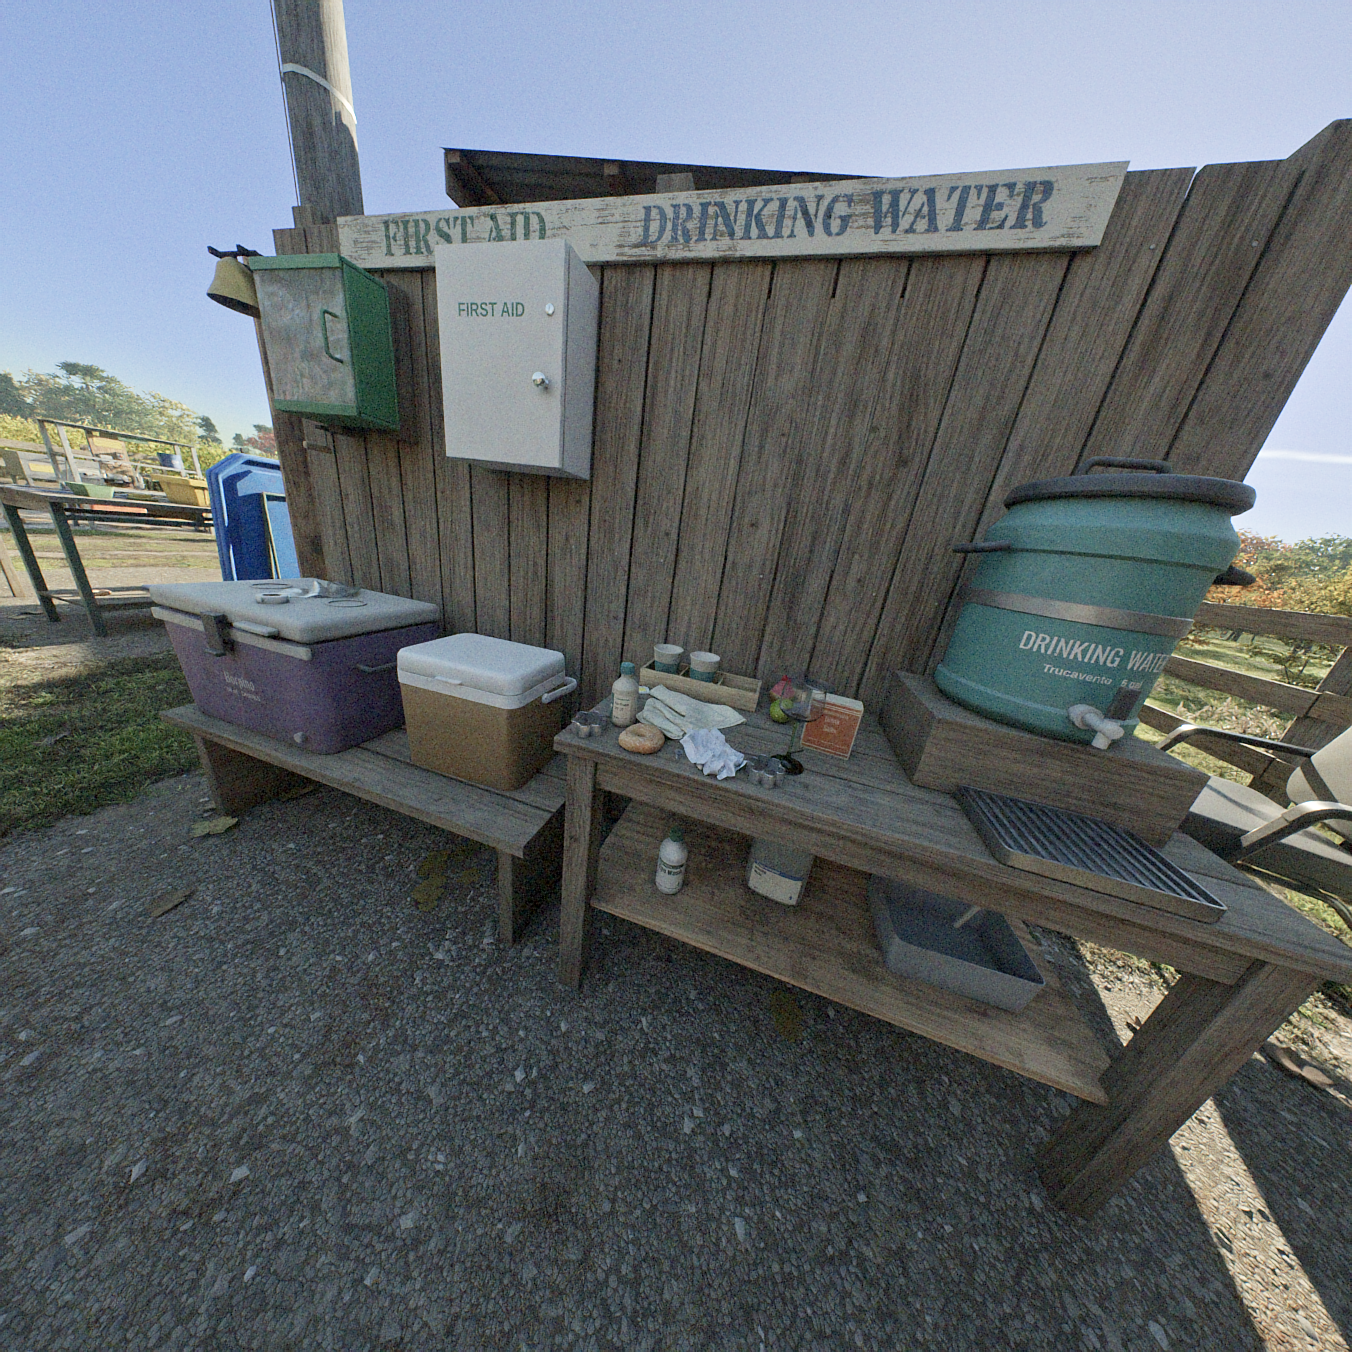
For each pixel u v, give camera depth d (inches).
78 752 56.38
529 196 73.73
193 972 33.52
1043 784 25.52
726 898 35.86
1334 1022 43.34
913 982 30.84
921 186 28.69
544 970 37.46
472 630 52.74
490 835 33.53
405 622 44.77
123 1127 25.22
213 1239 21.95
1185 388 28.18
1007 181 27.43
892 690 36.22
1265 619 85.01
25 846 42.05
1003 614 25.94
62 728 60.00
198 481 105.58
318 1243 22.28
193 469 424.85
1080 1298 24.04
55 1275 20.39
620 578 44.63
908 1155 28.92
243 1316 20.05
